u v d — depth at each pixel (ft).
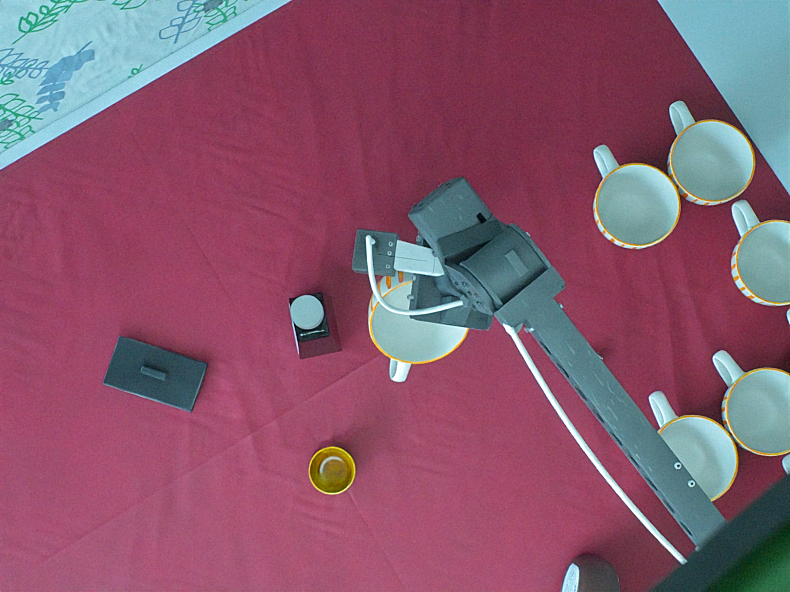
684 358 5.258
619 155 5.392
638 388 5.238
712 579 0.351
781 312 5.288
